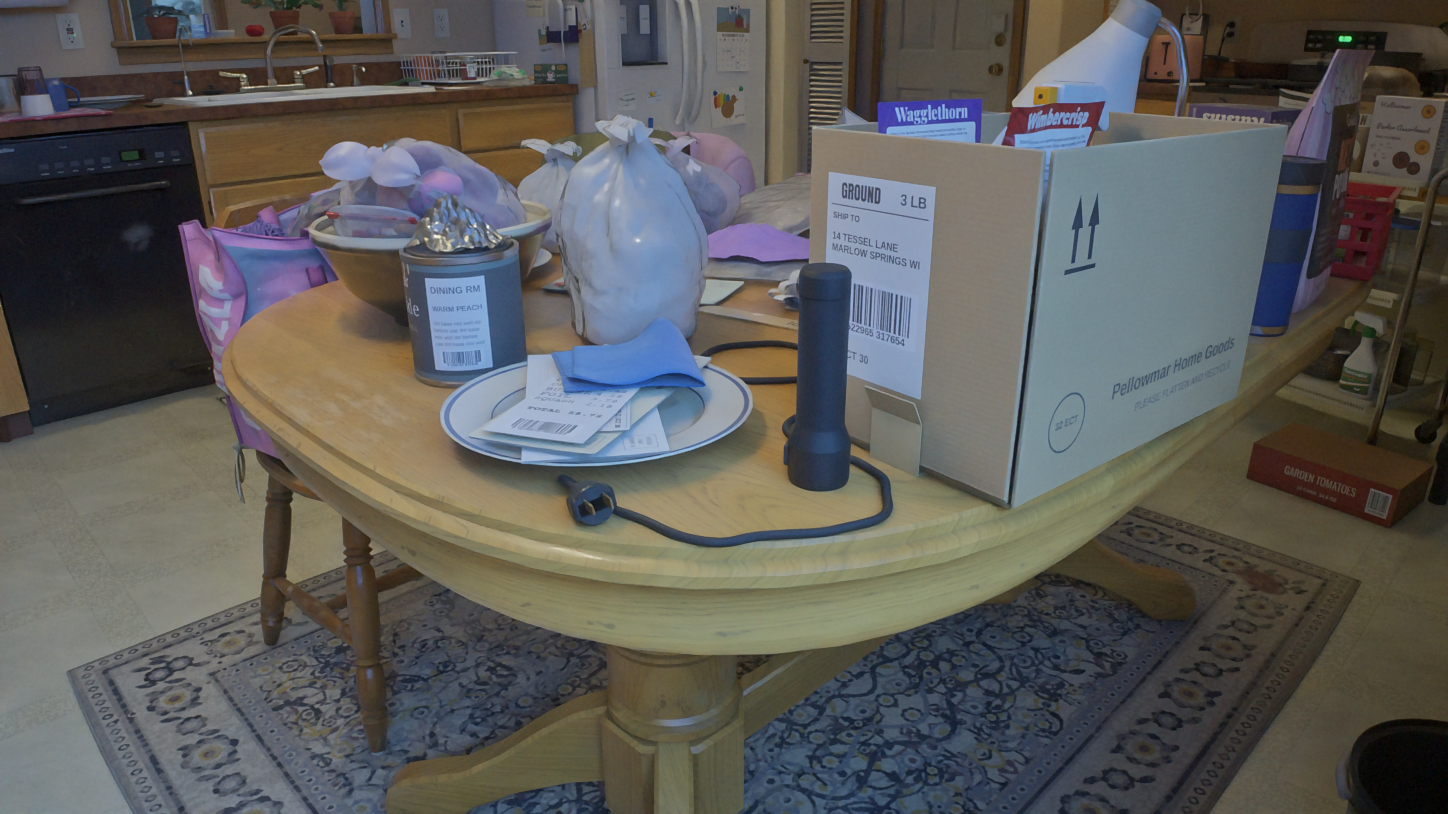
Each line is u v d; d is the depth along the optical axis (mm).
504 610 705
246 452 2637
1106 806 1377
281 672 1692
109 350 2819
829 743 1518
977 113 739
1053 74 1021
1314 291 1106
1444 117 2141
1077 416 654
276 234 1342
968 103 730
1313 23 3705
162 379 3049
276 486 1616
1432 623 1801
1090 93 813
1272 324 1004
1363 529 2163
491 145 3556
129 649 1752
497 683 1667
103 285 2762
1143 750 1487
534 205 1140
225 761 1475
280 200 1619
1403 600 1881
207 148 2864
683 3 3737
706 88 4002
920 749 1502
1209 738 1508
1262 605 1864
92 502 2346
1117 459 736
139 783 1425
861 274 691
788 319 1069
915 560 618
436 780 1313
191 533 2196
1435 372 2779
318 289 1237
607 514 626
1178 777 1428
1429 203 2169
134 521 2251
